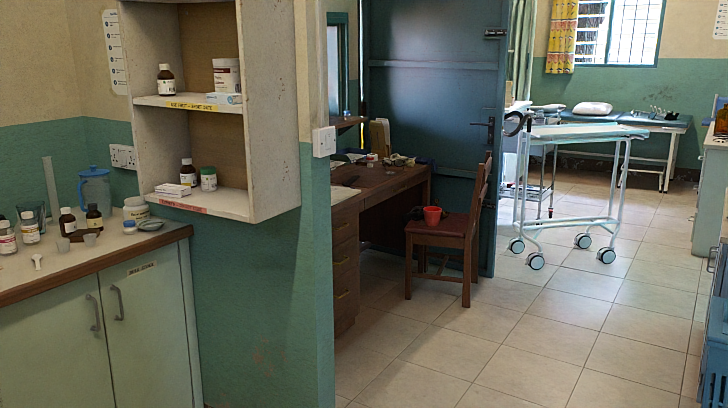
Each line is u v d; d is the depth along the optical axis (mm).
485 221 3758
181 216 2142
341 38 3728
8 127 2086
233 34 1785
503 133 3722
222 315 2156
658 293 3591
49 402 1772
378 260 4127
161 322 2093
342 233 2927
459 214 3625
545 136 3693
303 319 1936
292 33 1660
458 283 3744
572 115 6045
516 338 3078
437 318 3293
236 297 2089
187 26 1879
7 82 2063
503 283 3740
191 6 1849
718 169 3982
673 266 3992
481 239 3805
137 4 1761
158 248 2032
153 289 2040
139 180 1866
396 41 3822
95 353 1881
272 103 1629
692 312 3354
